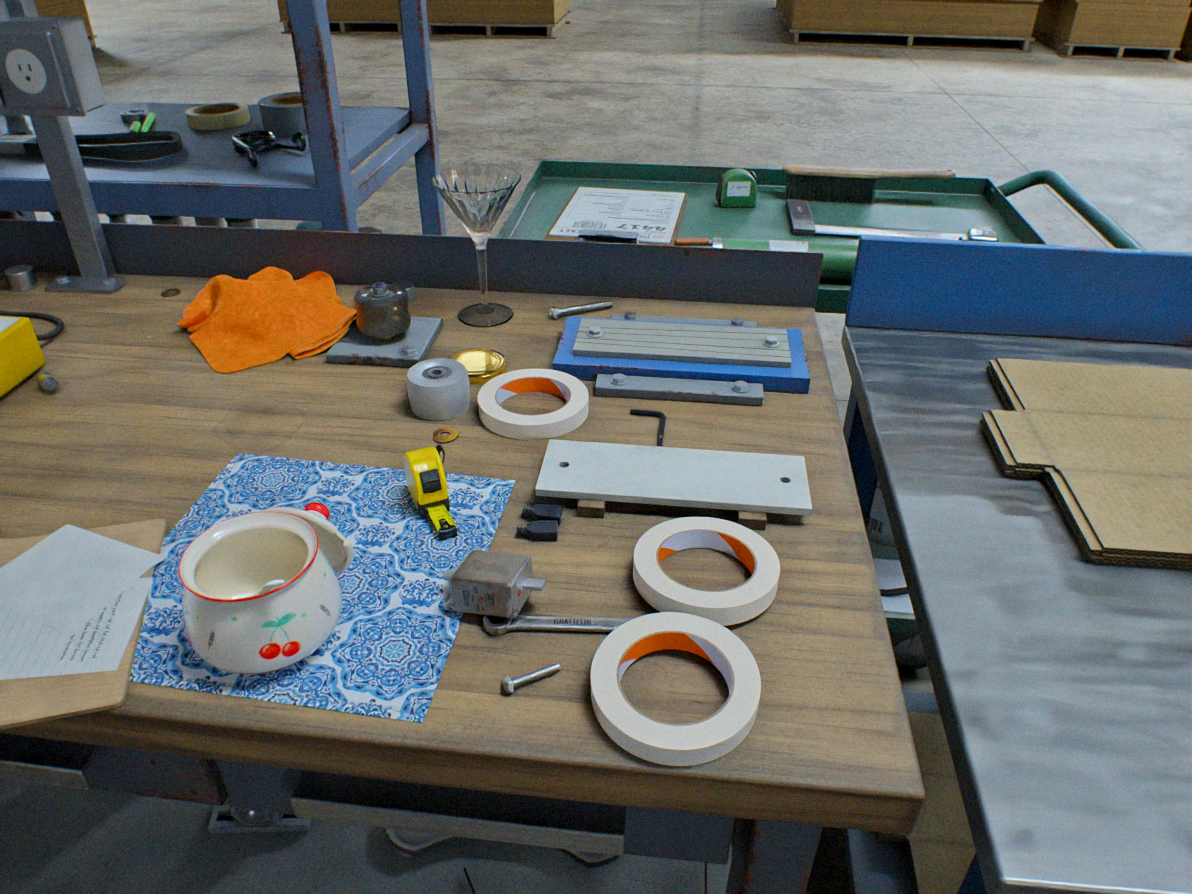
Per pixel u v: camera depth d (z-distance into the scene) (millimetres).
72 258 1215
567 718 583
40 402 926
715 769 550
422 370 902
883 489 864
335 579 632
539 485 769
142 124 1541
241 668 586
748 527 748
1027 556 749
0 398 933
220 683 605
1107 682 632
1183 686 628
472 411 911
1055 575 729
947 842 1185
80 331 1069
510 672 616
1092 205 1469
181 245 1184
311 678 610
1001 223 1621
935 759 1297
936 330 1113
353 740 570
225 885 1150
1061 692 625
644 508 774
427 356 1013
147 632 645
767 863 651
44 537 732
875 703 593
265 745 585
